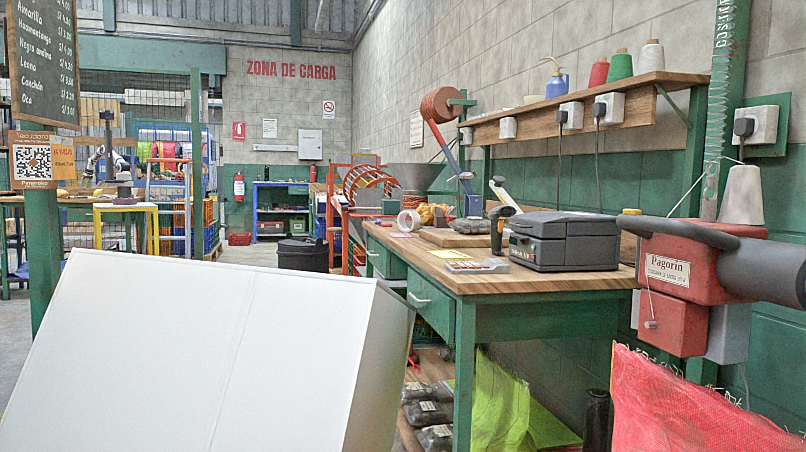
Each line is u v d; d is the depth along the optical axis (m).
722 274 0.758
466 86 3.120
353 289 1.333
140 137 12.719
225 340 1.401
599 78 1.595
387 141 5.485
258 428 1.275
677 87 1.365
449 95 2.864
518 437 1.392
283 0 7.920
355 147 7.909
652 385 0.958
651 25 1.554
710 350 0.838
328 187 4.852
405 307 1.528
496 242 1.600
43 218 1.872
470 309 1.229
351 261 4.369
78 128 2.104
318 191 6.310
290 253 4.014
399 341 1.497
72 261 1.708
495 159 2.698
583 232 1.342
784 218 1.143
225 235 7.999
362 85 7.193
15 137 1.820
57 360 1.568
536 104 1.849
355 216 3.507
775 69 1.163
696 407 0.855
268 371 1.324
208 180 12.934
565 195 2.030
